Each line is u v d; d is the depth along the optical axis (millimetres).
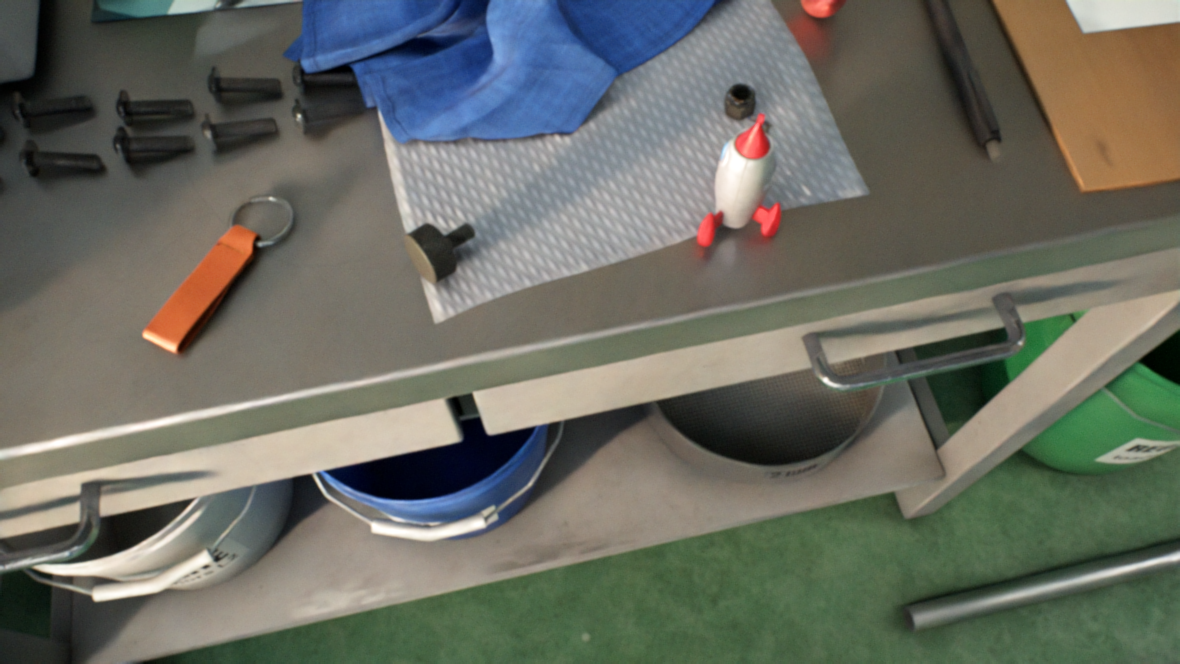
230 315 394
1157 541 1229
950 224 414
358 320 392
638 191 422
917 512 1198
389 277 402
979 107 432
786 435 1083
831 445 1091
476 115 424
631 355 415
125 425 371
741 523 1054
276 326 391
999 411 925
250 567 1028
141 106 433
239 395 377
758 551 1224
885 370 497
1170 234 429
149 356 385
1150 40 459
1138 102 441
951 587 1202
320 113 432
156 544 801
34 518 497
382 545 1038
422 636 1175
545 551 1035
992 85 451
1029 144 434
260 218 416
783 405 1115
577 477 1074
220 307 395
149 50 462
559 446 1092
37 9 458
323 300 397
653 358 490
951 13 459
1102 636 1173
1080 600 1194
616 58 457
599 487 1069
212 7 474
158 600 1011
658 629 1179
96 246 410
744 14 472
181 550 851
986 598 1162
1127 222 414
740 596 1197
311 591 1015
